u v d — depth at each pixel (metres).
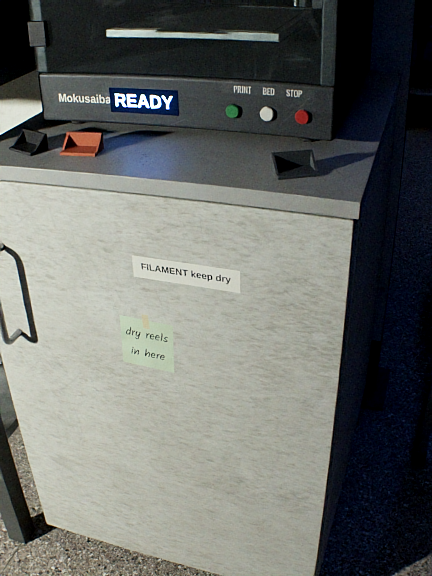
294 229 0.727
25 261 0.882
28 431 1.072
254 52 0.950
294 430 0.875
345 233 0.708
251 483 0.955
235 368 0.854
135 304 0.855
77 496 1.121
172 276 0.813
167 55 0.947
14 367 1.000
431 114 3.599
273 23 0.876
